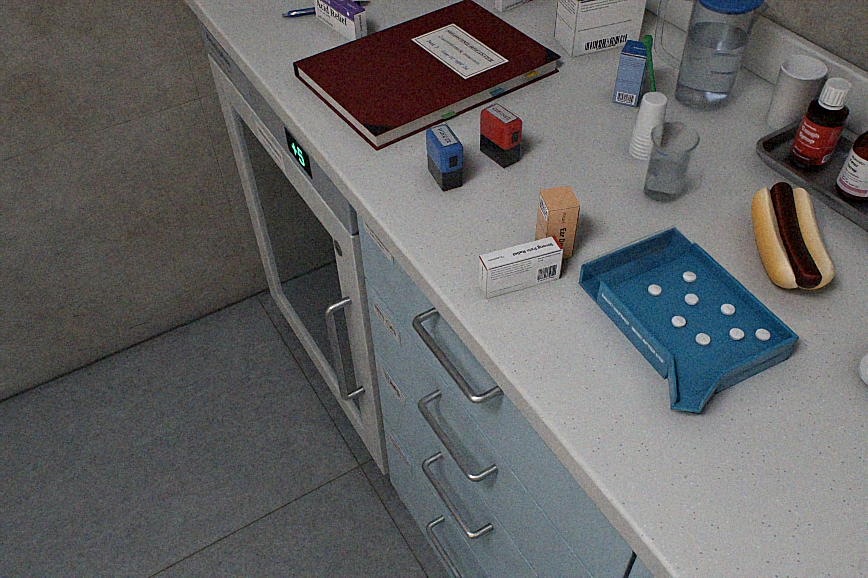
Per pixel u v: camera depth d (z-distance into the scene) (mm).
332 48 1103
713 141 972
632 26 1109
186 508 1625
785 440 679
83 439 1745
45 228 1600
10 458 1716
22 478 1682
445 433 1064
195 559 1550
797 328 764
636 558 693
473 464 1008
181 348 1918
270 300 2021
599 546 755
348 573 1524
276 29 1184
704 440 680
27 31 1346
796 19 1006
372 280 1075
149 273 1812
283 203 1668
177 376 1860
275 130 1188
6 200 1518
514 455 860
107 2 1384
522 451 834
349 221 1040
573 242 819
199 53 1534
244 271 1965
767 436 682
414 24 1139
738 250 840
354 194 923
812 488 647
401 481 1446
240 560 1546
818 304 785
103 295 1783
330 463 1690
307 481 1662
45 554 1564
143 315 1883
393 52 1087
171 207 1728
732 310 750
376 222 892
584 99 1041
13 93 1399
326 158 968
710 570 602
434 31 1124
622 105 1029
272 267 1737
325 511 1614
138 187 1653
